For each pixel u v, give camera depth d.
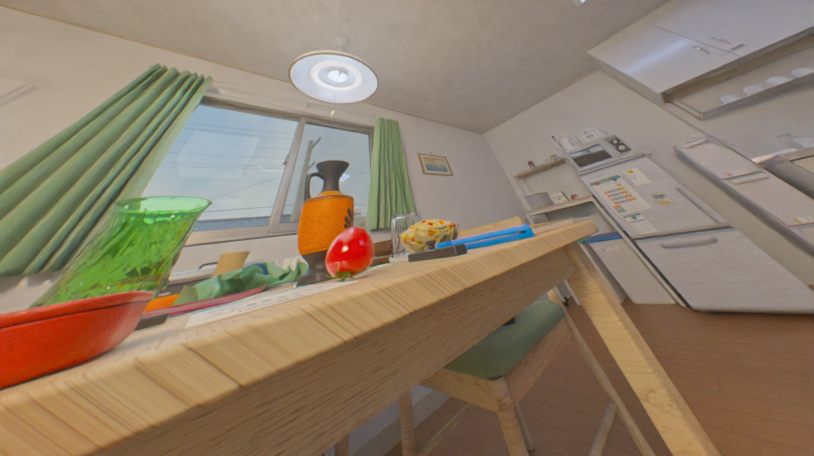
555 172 2.369
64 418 0.064
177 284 0.582
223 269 0.585
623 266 1.506
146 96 0.988
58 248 0.639
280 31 1.371
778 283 0.980
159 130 0.933
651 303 1.366
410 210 1.442
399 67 1.828
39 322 0.081
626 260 1.504
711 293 1.096
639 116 2.000
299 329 0.104
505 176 2.763
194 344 0.086
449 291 0.160
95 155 0.801
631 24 1.901
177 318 0.209
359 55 1.645
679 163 1.716
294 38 1.429
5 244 0.594
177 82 1.107
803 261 1.235
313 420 0.119
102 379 0.071
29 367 0.075
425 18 1.481
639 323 1.181
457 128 2.967
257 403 0.113
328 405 0.125
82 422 0.065
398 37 1.572
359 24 1.430
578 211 2.096
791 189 1.153
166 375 0.078
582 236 0.355
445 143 2.481
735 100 1.407
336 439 0.119
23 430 0.061
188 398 0.077
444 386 0.496
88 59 1.054
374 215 1.270
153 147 0.932
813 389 0.639
